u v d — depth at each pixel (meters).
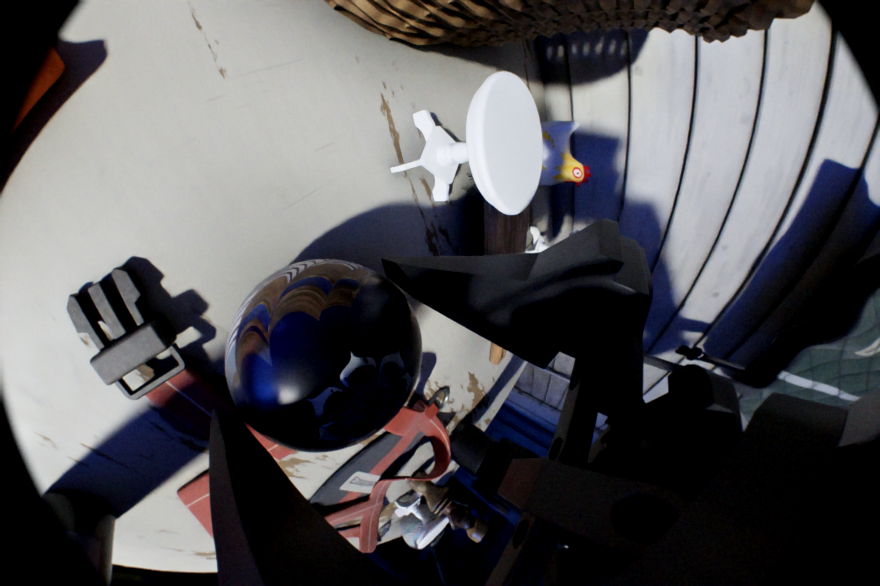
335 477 0.125
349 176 0.094
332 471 0.126
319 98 0.071
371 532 0.149
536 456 0.212
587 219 0.314
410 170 0.119
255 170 0.064
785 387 0.091
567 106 0.228
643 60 0.133
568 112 0.233
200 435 0.059
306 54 0.059
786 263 0.118
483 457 0.230
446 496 0.201
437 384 0.203
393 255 0.127
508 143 0.077
